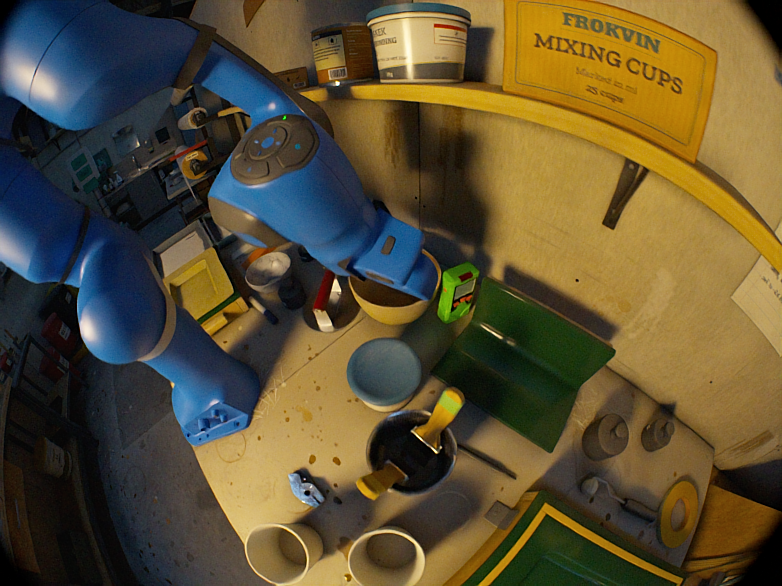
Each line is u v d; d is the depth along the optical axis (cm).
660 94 8.5
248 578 59.4
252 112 22.9
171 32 9.5
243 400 42.1
